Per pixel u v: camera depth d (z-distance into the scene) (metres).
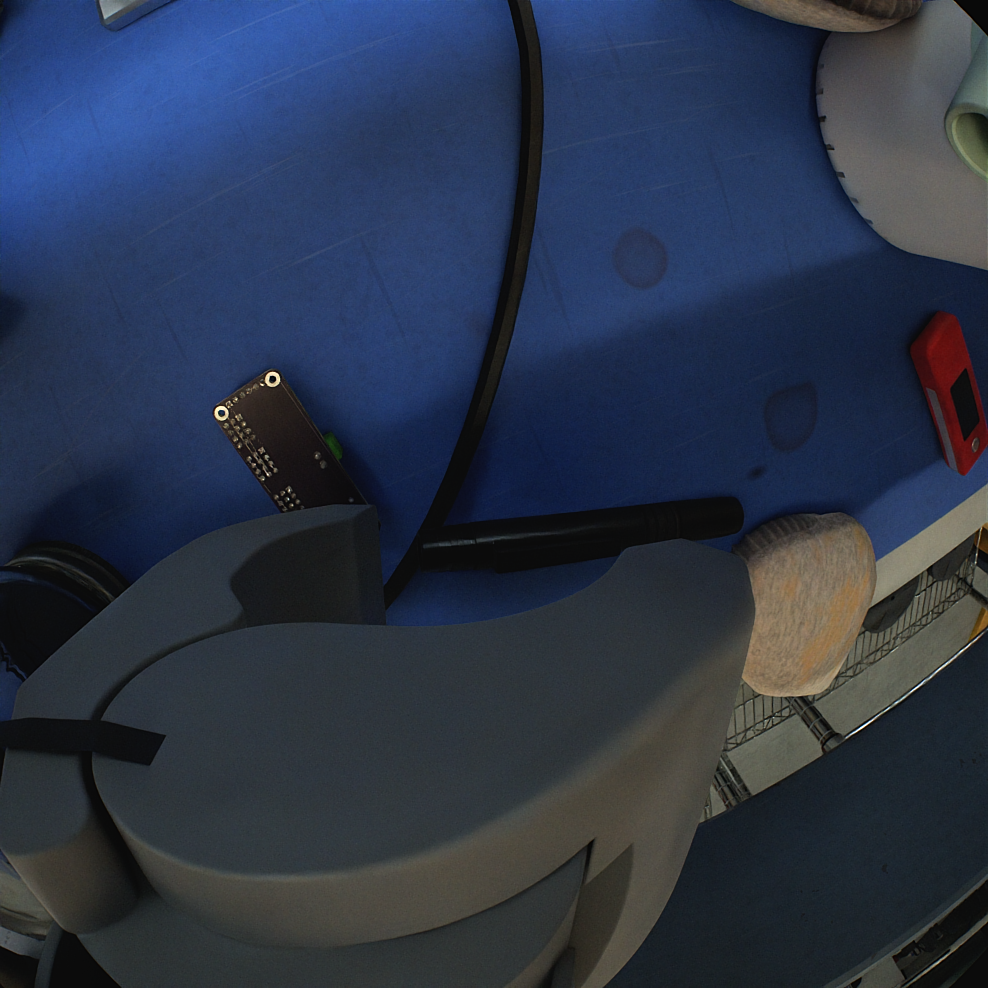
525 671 0.067
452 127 0.161
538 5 0.146
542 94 0.156
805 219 0.190
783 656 0.220
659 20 0.152
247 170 0.155
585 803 0.052
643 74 0.161
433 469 0.205
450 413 0.198
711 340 0.204
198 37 0.132
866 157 0.154
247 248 0.165
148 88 0.136
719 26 0.155
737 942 0.148
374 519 0.153
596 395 0.205
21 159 0.133
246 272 0.168
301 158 0.157
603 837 0.057
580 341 0.196
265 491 0.187
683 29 0.154
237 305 0.172
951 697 0.186
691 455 0.221
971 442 0.228
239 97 0.145
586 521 0.207
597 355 0.199
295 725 0.057
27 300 0.154
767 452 0.227
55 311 0.158
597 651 0.070
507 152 0.167
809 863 0.162
